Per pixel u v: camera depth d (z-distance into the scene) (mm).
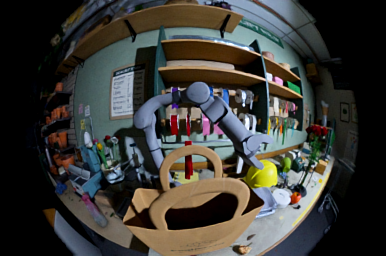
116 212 327
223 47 432
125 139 704
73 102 551
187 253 144
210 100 270
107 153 715
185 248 125
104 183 553
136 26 407
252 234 193
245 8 336
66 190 235
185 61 614
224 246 165
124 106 650
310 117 800
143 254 367
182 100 291
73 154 668
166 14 355
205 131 540
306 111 782
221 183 84
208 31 565
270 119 569
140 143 720
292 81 576
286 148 855
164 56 518
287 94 583
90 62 495
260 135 238
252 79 488
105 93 613
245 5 286
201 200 212
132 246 175
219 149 781
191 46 446
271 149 836
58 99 360
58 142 403
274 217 225
